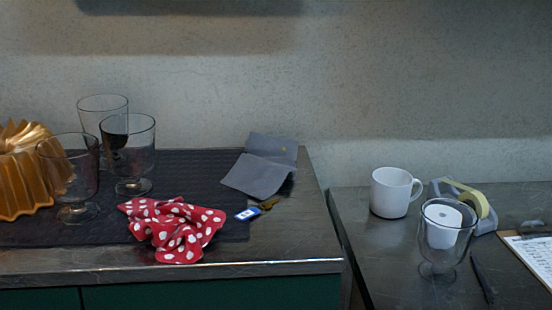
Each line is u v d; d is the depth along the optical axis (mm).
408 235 1047
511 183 1249
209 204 917
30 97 1048
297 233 854
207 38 1031
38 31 993
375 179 1082
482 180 1249
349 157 1184
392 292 897
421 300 881
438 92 1135
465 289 908
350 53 1075
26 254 787
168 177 999
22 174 868
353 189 1204
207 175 1010
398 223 1085
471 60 1109
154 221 789
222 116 1108
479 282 926
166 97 1077
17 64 1016
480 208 1047
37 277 756
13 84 1033
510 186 1236
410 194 1097
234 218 880
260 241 832
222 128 1121
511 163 1236
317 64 1078
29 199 868
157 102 1080
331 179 1205
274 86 1090
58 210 888
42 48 1008
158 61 1042
